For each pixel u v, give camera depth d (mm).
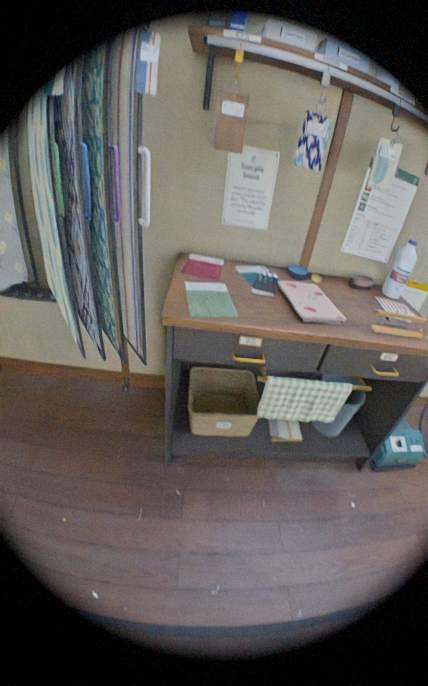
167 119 880
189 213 1069
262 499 1190
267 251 1168
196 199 1040
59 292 849
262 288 935
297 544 1051
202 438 1221
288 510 1164
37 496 1009
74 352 1442
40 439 1212
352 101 846
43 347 1416
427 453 1485
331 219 1096
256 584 917
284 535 1075
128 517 1036
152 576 887
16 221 936
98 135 522
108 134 492
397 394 1145
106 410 1424
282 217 1089
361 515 1175
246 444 1233
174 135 910
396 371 918
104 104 498
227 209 1064
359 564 997
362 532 1110
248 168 982
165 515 1071
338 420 1247
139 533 997
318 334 803
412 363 927
